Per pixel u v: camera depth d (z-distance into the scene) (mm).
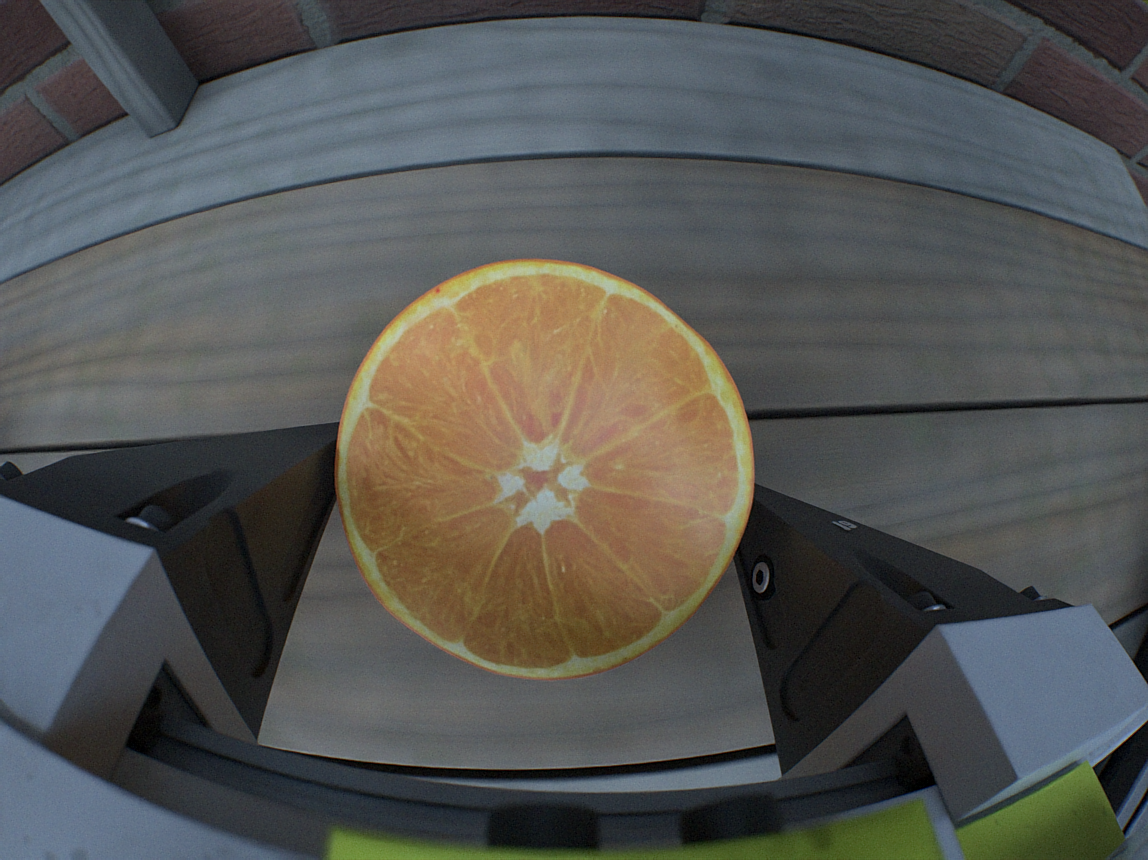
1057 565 151
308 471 73
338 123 195
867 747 50
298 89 203
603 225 181
